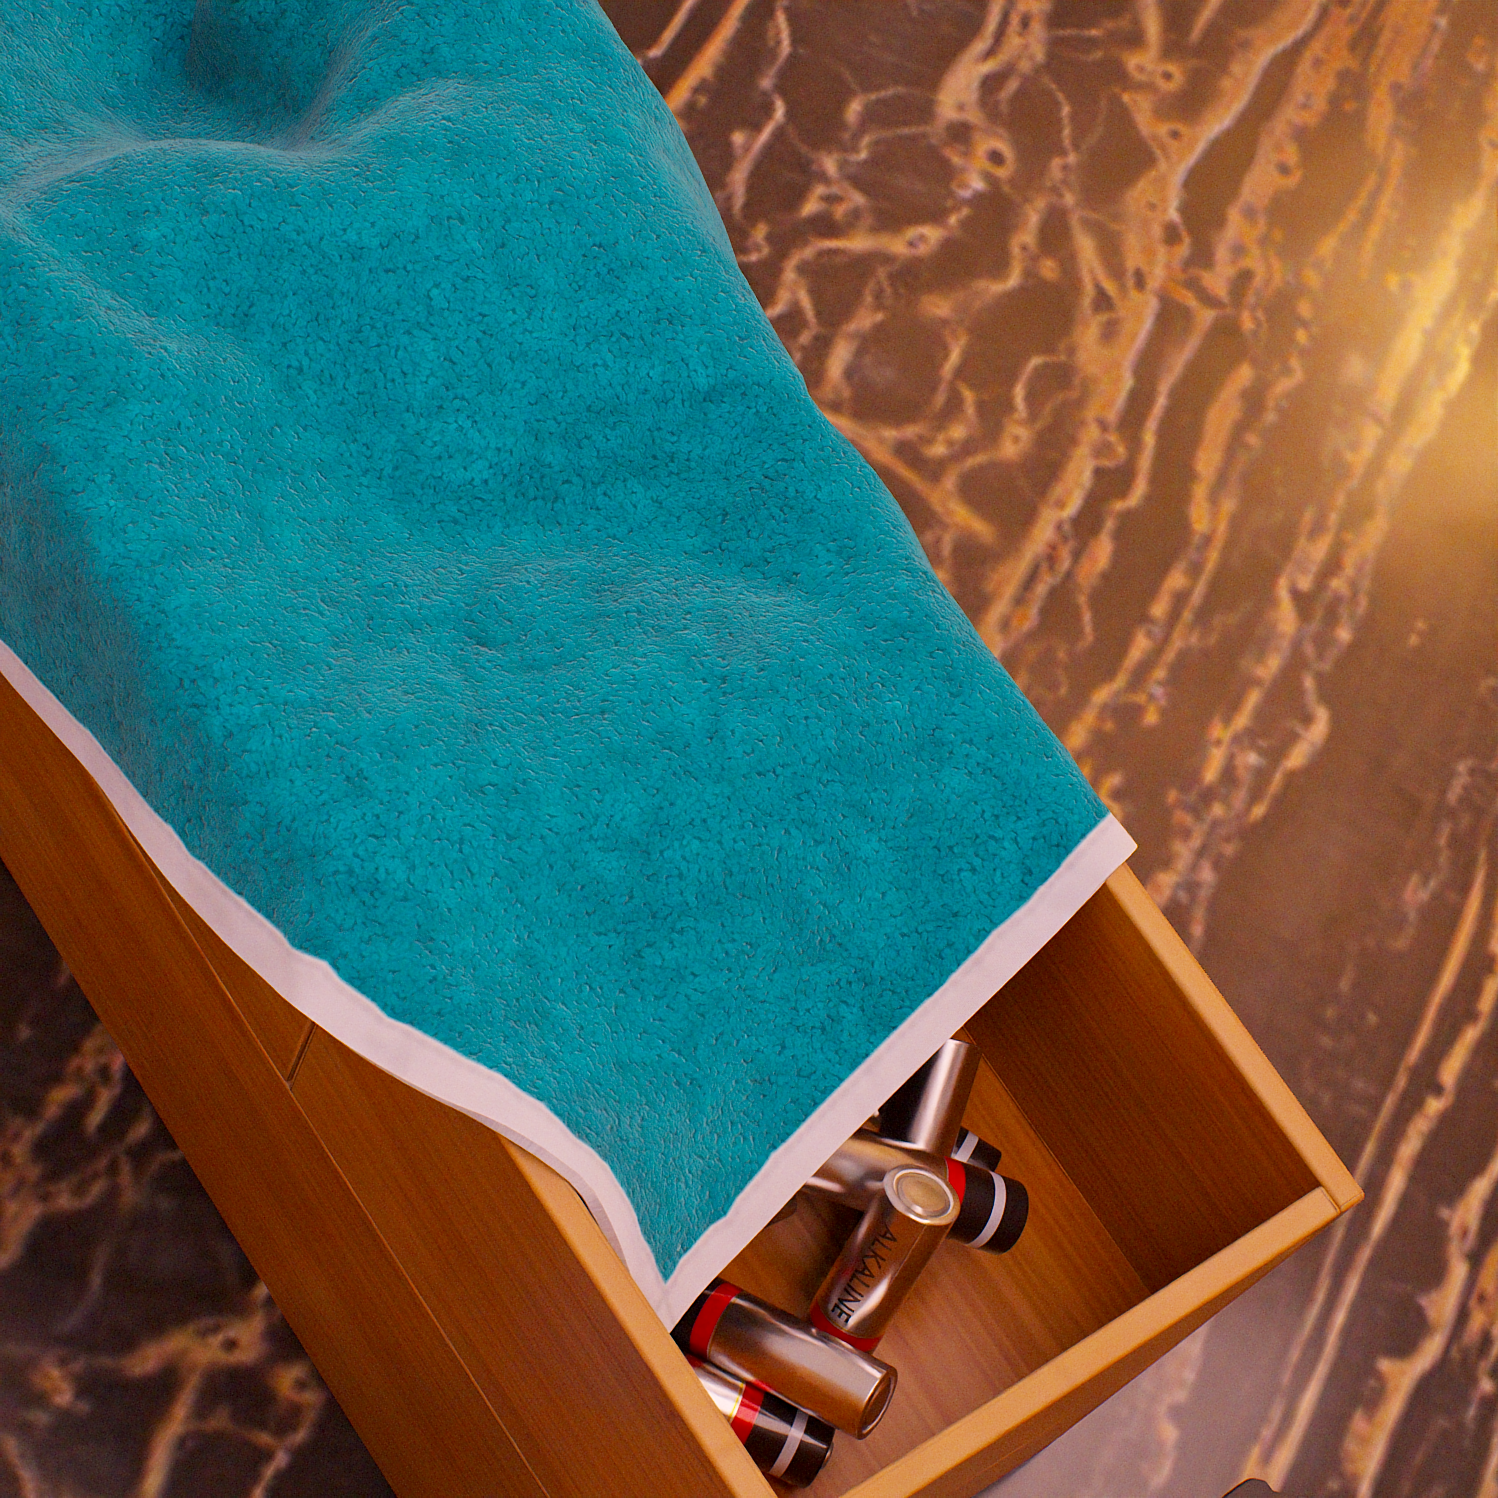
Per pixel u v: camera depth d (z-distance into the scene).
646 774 0.565
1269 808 0.791
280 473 0.585
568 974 0.554
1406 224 0.892
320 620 0.570
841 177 0.847
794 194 0.840
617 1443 0.545
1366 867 0.791
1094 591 0.807
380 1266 0.606
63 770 0.639
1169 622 0.809
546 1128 0.531
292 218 0.592
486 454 0.598
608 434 0.604
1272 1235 0.559
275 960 0.543
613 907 0.559
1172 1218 0.611
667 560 0.601
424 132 0.605
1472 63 0.928
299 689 0.556
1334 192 0.890
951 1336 0.614
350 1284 0.625
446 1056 0.532
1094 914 0.590
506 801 0.555
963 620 0.598
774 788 0.570
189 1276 0.669
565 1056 0.545
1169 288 0.859
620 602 0.590
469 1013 0.537
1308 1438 0.717
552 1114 0.534
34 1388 0.650
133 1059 0.681
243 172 0.595
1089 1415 0.706
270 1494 0.652
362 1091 0.575
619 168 0.613
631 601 0.590
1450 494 0.852
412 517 0.596
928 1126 0.602
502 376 0.600
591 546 0.602
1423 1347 0.735
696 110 0.845
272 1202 0.644
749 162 0.841
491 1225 0.551
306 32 0.631
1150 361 0.846
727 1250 0.563
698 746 0.570
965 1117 0.636
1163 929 0.581
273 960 0.543
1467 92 0.922
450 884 0.545
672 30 0.855
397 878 0.542
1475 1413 0.731
